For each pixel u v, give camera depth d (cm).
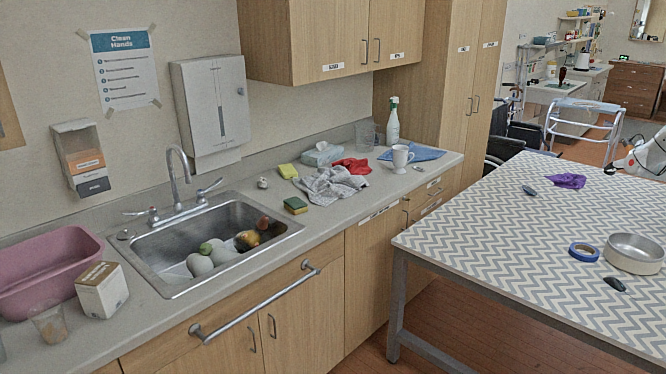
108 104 139.9
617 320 126.1
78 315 108.2
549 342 211.9
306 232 147.0
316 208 163.6
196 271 131.8
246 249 153.5
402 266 175.2
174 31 149.5
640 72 591.5
